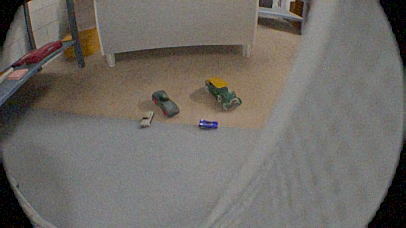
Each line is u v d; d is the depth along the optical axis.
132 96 0.914
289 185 0.150
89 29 1.588
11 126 0.680
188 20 1.092
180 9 1.043
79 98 0.907
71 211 0.409
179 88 0.970
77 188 0.482
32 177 0.468
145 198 0.489
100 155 0.608
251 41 1.224
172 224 0.427
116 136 0.690
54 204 0.410
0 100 0.500
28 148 0.580
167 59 1.279
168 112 0.764
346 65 0.081
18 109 0.817
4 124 0.686
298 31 2.226
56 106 0.846
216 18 1.104
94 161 0.583
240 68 1.163
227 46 1.500
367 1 0.051
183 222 0.434
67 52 1.440
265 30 2.055
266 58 1.317
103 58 1.368
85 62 1.334
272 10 2.156
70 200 0.439
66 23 1.615
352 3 0.064
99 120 0.763
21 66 0.818
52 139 0.646
